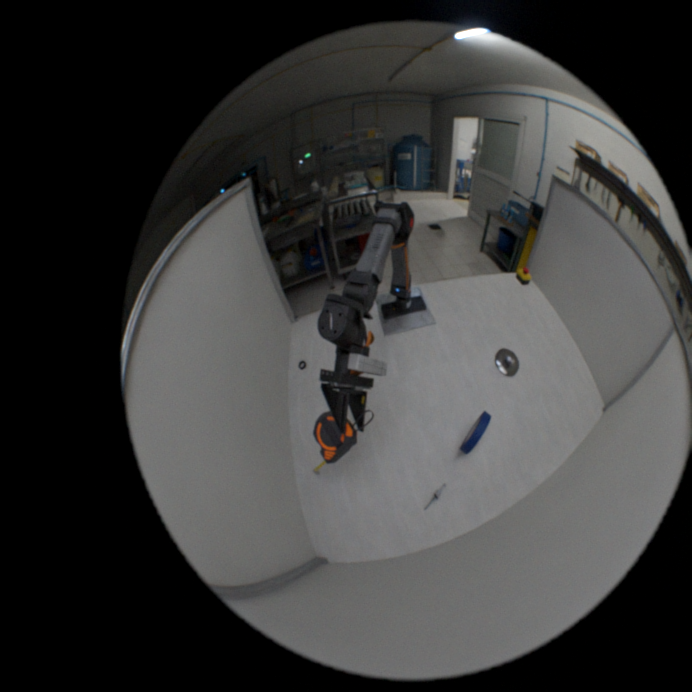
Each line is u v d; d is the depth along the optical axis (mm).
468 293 923
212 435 187
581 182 871
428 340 771
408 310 820
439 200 3707
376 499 477
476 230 2891
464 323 822
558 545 123
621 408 370
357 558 361
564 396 643
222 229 242
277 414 508
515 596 73
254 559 113
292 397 627
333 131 2446
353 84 1052
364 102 1973
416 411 627
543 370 709
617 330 487
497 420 608
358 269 404
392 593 173
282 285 1736
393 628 65
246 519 175
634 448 129
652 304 226
